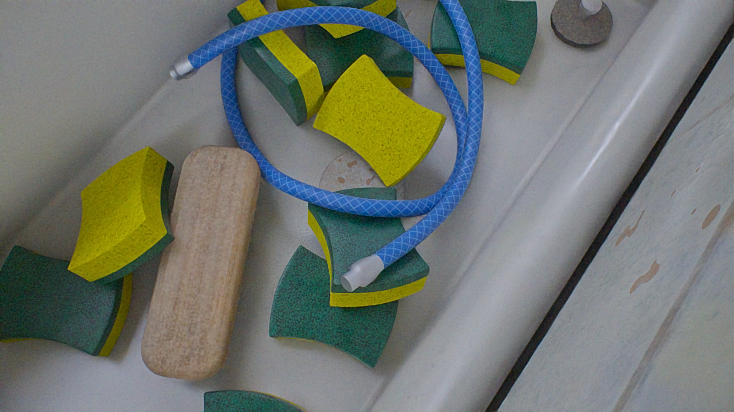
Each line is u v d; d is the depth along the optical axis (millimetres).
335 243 384
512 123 473
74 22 354
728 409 95
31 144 386
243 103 473
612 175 257
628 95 273
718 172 174
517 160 463
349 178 455
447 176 458
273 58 412
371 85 424
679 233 170
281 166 457
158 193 398
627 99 272
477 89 445
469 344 233
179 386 404
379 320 395
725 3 286
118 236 362
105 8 368
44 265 401
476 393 227
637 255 192
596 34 489
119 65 412
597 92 408
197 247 387
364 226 398
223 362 374
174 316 372
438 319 365
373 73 423
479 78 446
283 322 393
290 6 469
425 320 422
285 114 471
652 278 166
